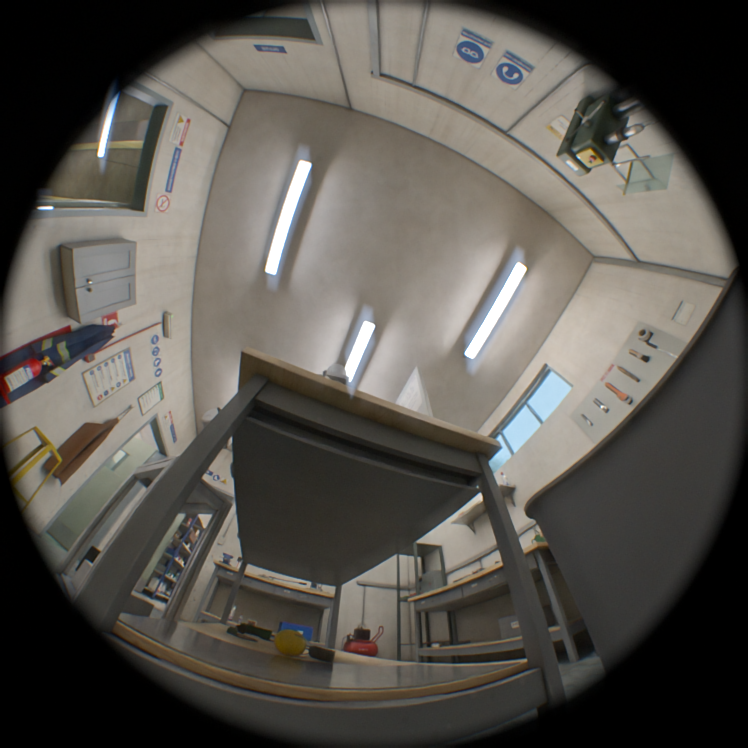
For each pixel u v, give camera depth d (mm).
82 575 272
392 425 671
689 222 609
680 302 1014
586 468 134
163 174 1250
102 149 1435
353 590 2827
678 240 807
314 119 1587
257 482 643
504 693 151
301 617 2223
